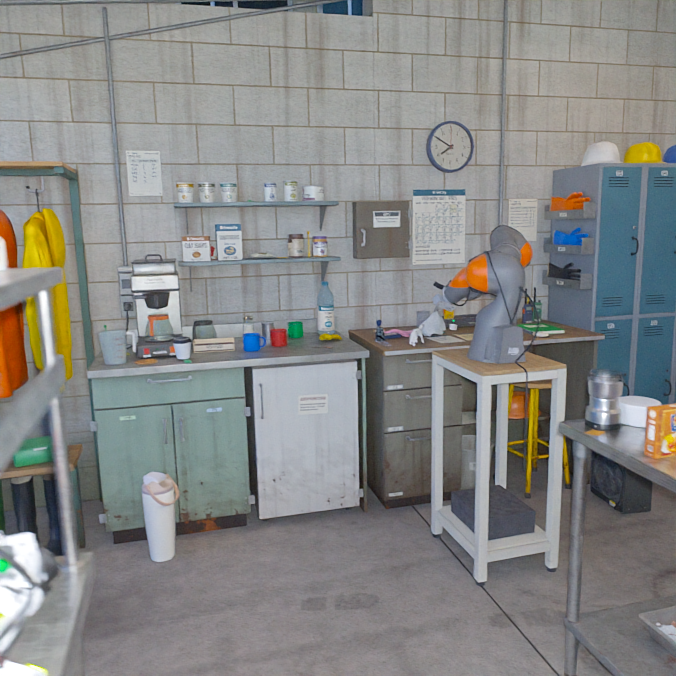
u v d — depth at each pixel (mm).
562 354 3704
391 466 3201
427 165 3651
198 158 3320
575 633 1942
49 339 1059
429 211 3697
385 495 3220
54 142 3133
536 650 2191
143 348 2948
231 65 3285
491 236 2931
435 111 3609
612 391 1773
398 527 3098
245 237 3453
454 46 3573
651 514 3178
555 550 2650
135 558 2857
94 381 2784
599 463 3356
